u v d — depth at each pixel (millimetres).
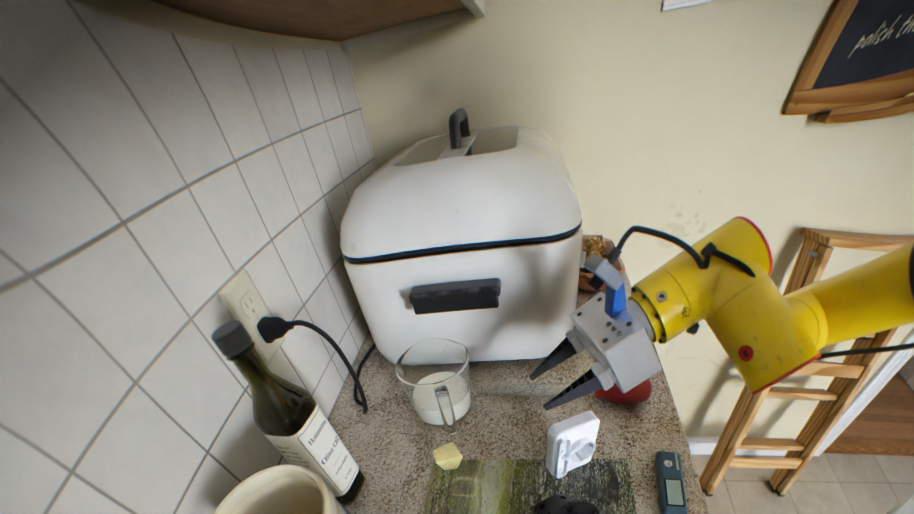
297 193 470
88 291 216
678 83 552
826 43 480
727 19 475
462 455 532
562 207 410
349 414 615
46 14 190
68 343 207
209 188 315
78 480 225
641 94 579
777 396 1061
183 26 266
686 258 329
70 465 218
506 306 513
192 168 288
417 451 547
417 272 474
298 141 447
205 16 279
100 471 244
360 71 568
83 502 229
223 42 303
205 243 327
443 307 490
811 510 1353
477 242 437
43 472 197
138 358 272
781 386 1200
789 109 547
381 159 726
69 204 196
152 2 245
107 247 225
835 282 297
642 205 778
